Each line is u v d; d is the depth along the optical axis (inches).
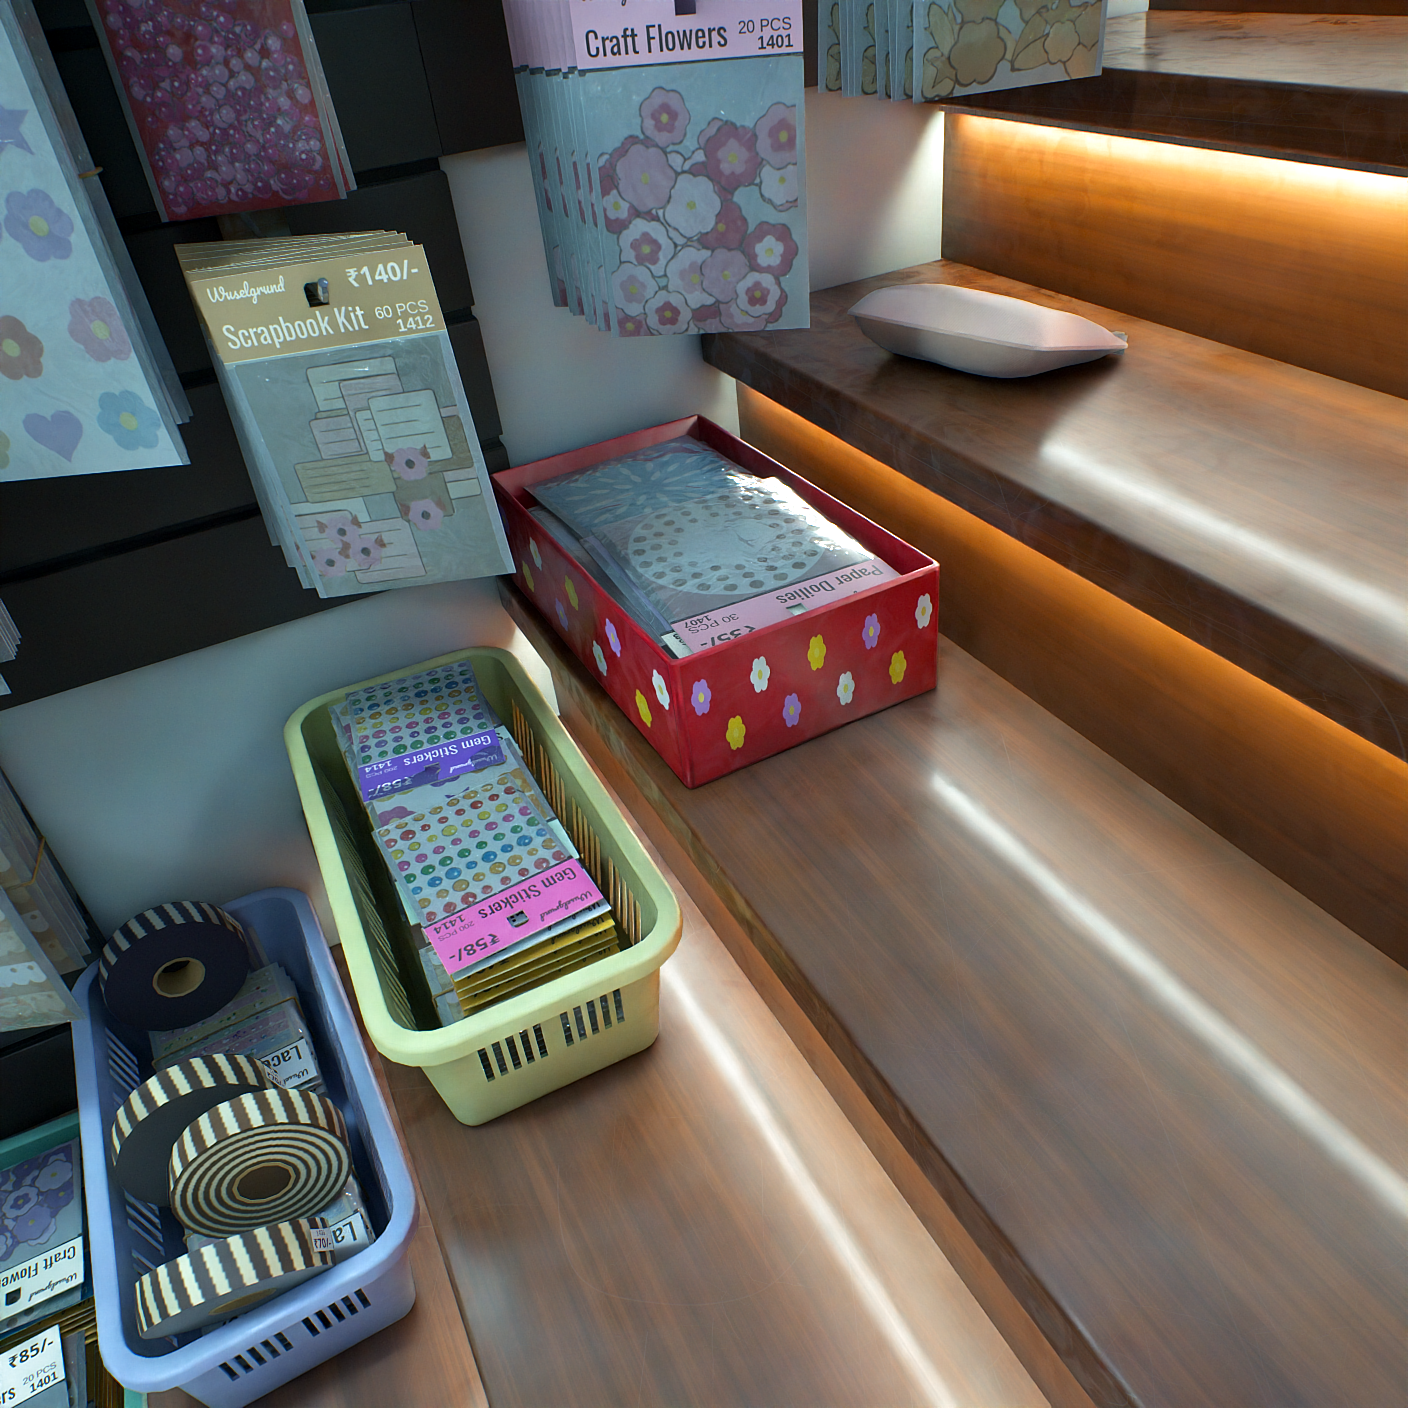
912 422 27.69
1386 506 21.98
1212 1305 16.40
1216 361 28.94
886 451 28.69
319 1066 36.41
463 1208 25.79
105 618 31.74
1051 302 34.10
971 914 22.99
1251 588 20.08
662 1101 27.57
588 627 30.01
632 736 29.09
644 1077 28.19
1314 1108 18.76
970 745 27.42
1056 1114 19.14
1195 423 25.99
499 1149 26.94
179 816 36.56
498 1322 23.61
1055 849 24.26
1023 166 34.23
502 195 31.66
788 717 27.39
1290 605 19.51
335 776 36.16
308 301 22.97
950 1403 21.51
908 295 29.86
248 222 28.44
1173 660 23.58
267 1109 28.20
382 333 22.53
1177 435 25.56
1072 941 22.16
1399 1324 15.95
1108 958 21.73
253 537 32.50
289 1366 28.65
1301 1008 20.37
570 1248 24.76
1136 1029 20.36
